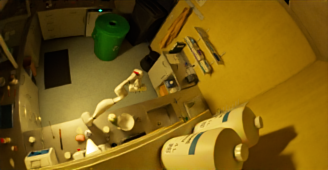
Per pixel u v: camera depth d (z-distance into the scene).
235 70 1.726
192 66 2.401
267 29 1.214
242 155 0.217
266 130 0.502
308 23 0.551
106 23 2.044
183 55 2.524
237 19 1.523
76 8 1.831
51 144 0.876
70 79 2.071
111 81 2.521
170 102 1.888
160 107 1.925
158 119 1.885
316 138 0.175
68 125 1.076
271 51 1.238
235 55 1.683
